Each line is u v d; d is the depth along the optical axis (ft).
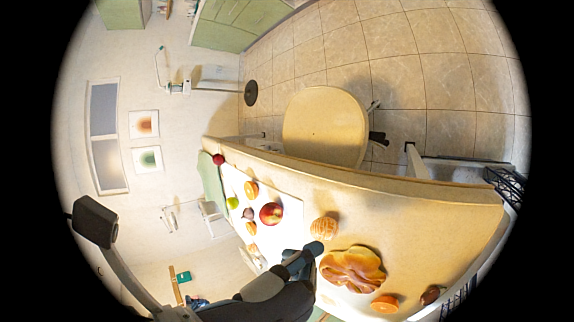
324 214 0.806
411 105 1.874
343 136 1.298
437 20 1.041
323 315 1.706
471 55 0.745
